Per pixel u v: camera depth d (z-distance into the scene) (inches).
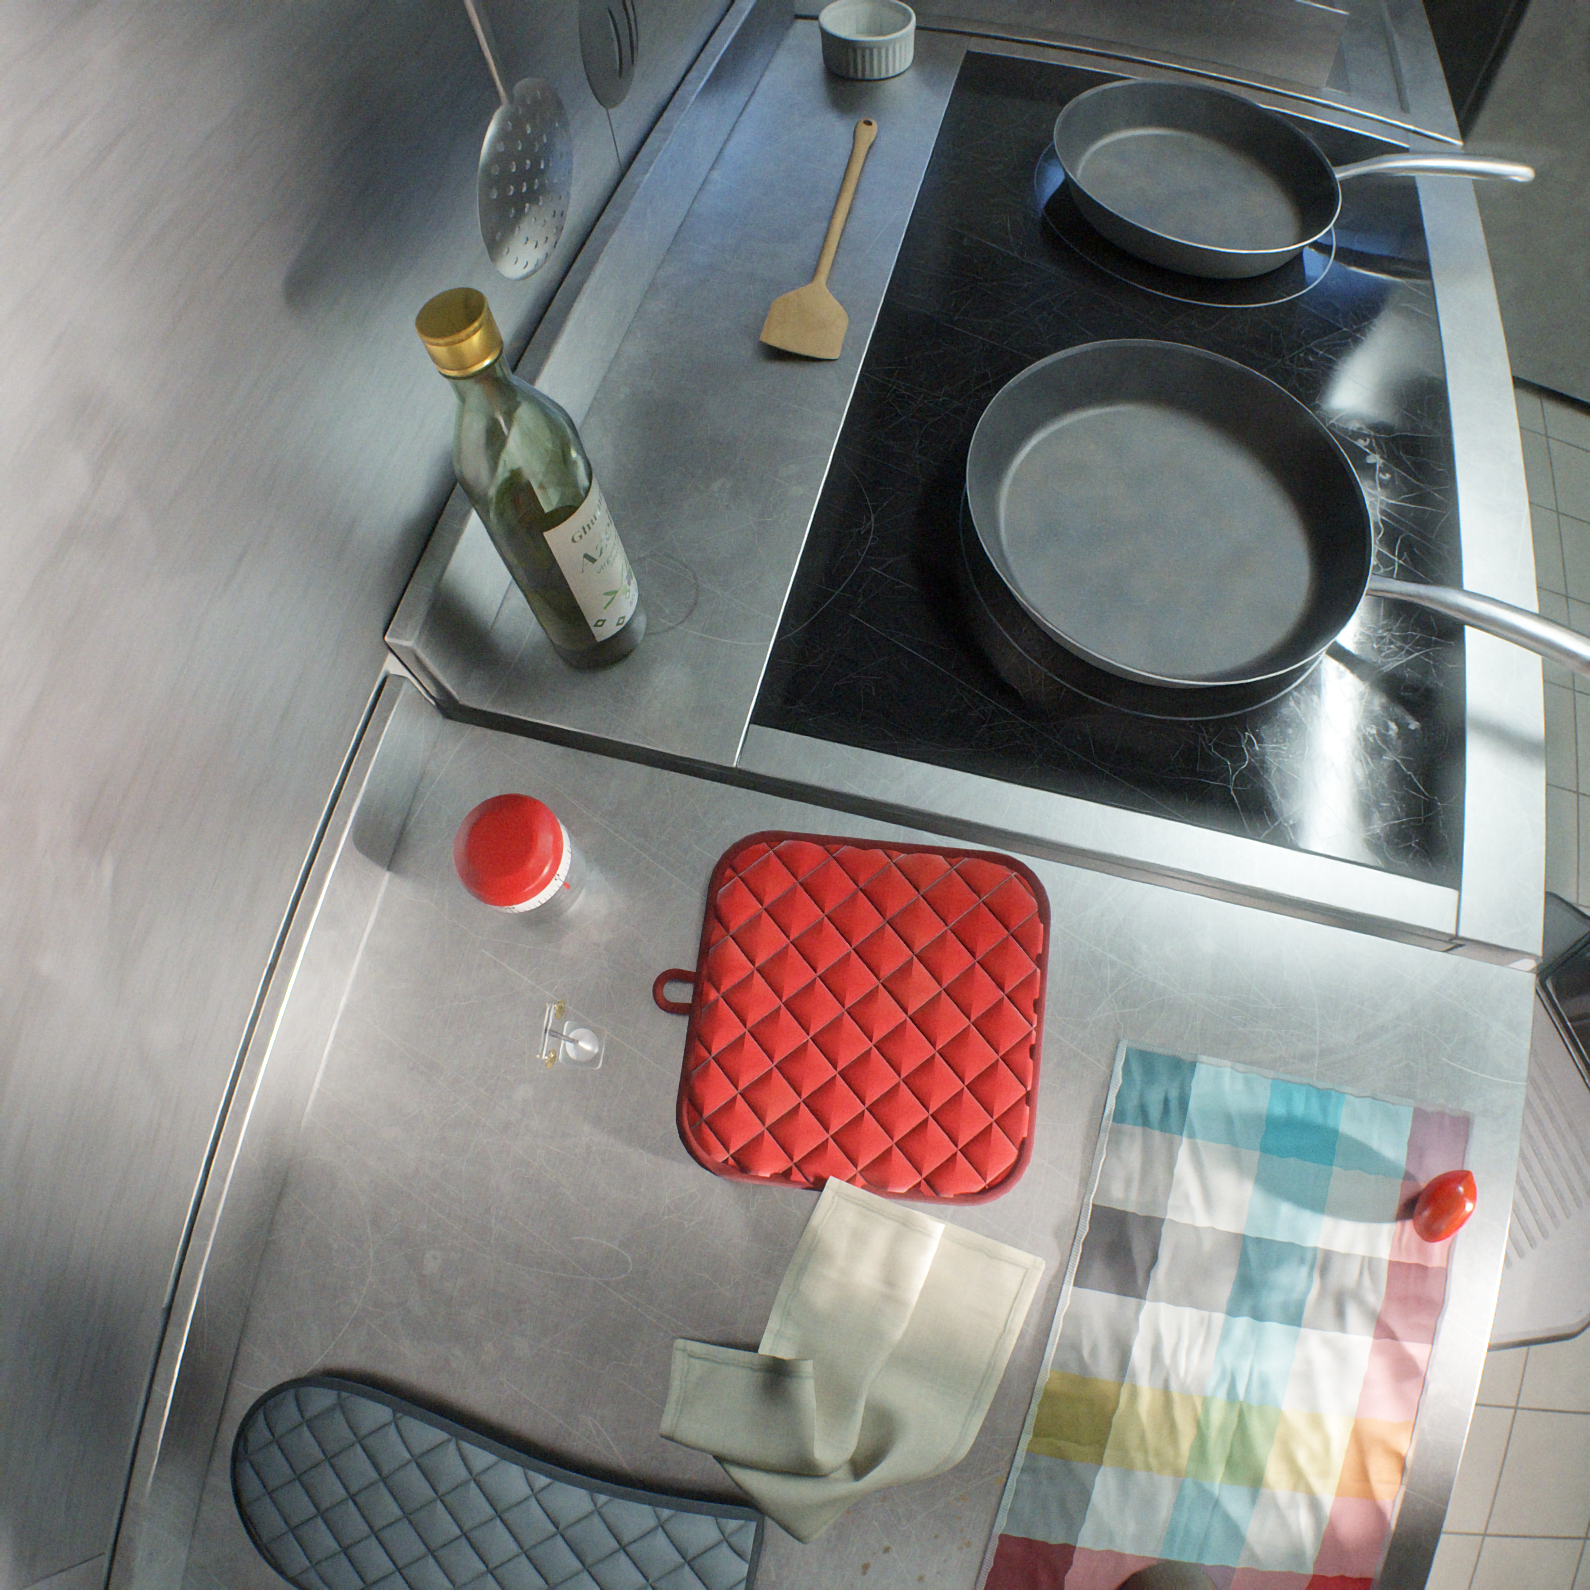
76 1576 14.50
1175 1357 18.14
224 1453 18.49
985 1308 18.83
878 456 25.90
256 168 13.59
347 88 14.84
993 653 23.73
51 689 12.76
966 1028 20.44
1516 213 53.68
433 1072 21.31
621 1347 19.10
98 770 14.07
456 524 22.37
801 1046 20.57
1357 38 33.54
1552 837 55.81
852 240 28.89
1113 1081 20.21
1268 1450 17.23
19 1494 13.12
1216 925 21.17
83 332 11.53
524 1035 21.48
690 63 28.27
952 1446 17.59
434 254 19.23
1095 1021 20.71
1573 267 55.26
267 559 17.06
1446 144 29.96
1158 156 29.53
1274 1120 19.61
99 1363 15.43
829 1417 17.39
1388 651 23.05
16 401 10.80
